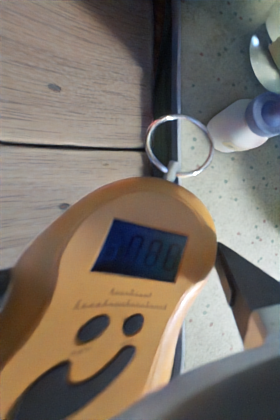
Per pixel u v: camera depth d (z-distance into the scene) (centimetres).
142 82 19.5
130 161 19.3
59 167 17.2
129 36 19.0
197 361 20.1
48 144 17.2
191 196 10.4
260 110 12.9
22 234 16.8
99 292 8.0
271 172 23.1
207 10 19.9
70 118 17.4
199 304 20.1
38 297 7.6
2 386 7.3
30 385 7.6
